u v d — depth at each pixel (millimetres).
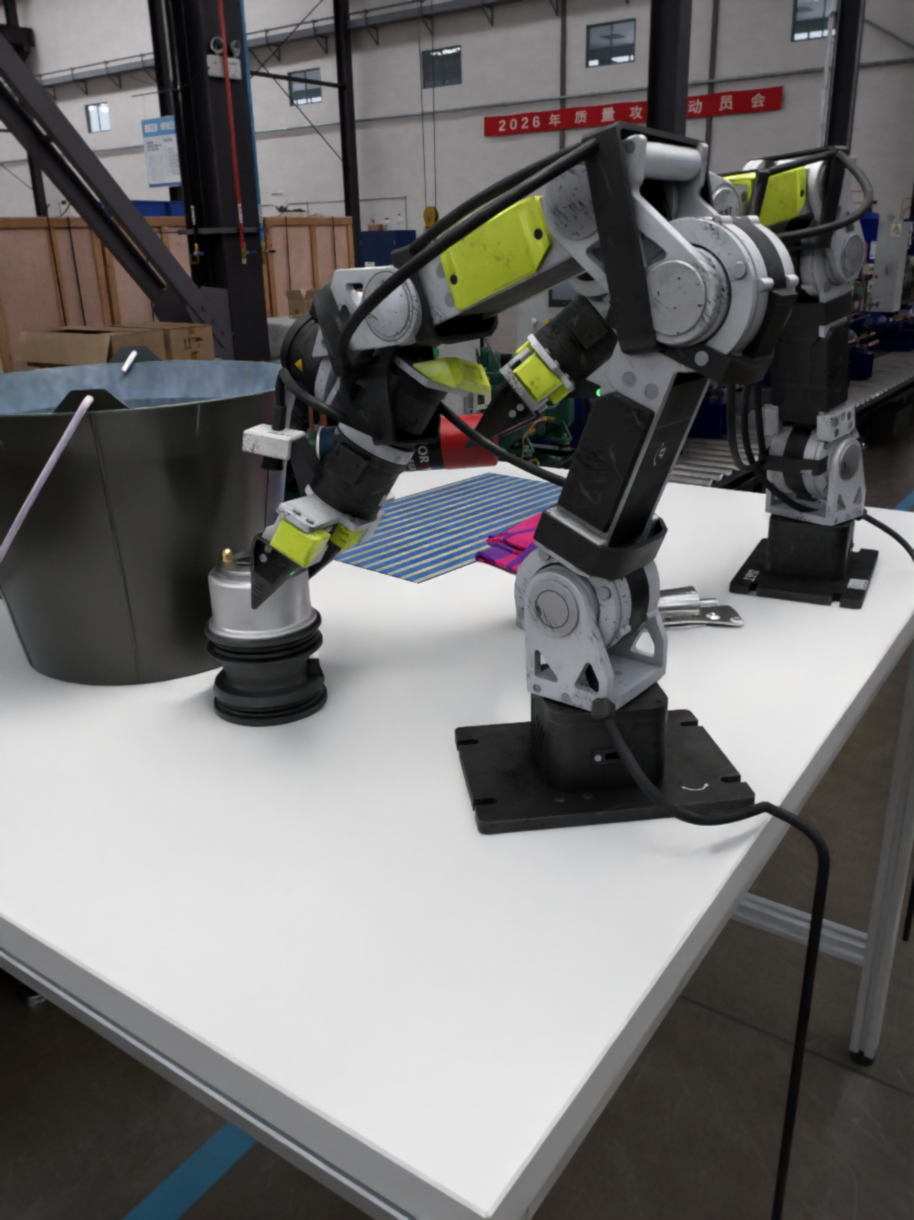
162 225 7751
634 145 490
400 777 676
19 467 730
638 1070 1522
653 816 619
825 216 834
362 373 663
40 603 796
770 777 664
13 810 647
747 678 811
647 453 557
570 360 762
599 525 578
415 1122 411
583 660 605
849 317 6936
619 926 525
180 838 612
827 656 849
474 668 843
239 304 6900
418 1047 449
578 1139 467
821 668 826
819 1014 1621
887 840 1380
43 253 7017
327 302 647
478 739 704
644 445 548
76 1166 1383
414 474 1539
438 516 1299
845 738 830
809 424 968
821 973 1710
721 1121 1430
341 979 492
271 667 745
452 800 646
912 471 5199
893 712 2624
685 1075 1510
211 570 750
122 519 753
